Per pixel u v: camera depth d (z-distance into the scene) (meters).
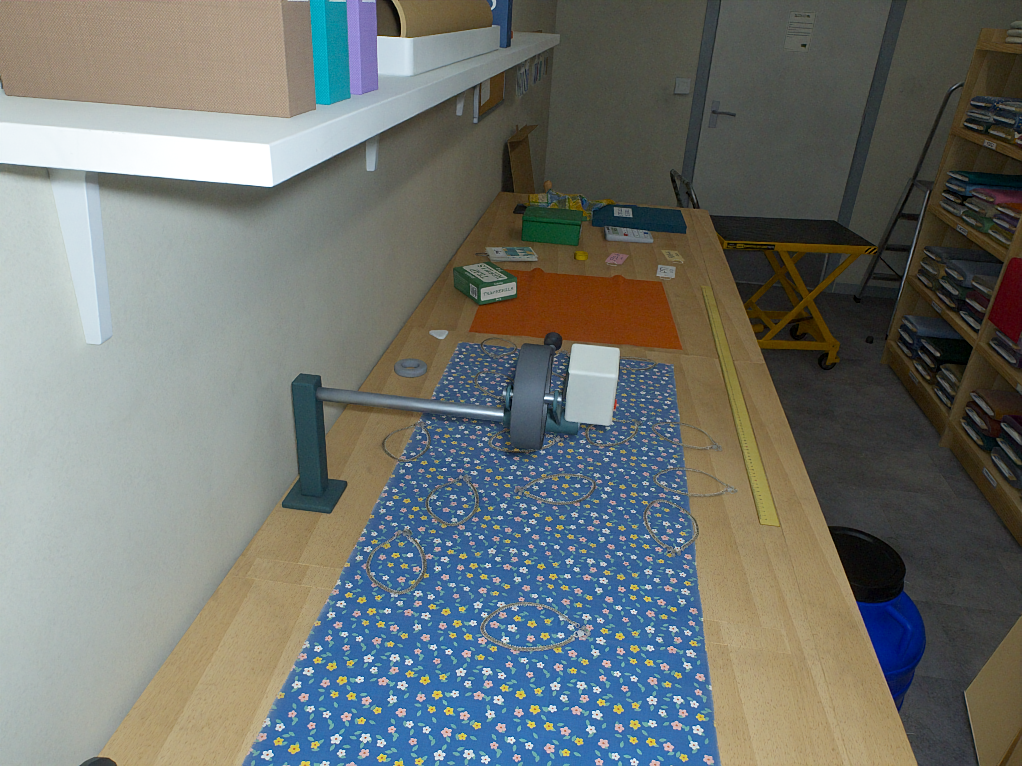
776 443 1.261
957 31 4.072
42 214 0.562
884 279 4.496
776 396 1.417
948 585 2.337
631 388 1.410
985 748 1.391
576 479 1.130
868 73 4.217
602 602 0.900
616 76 4.395
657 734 0.741
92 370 0.638
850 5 4.084
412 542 0.979
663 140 4.517
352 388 1.346
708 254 2.224
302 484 1.031
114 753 0.691
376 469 1.126
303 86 0.481
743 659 0.835
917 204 4.487
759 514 1.079
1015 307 2.643
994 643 2.127
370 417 1.262
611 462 1.178
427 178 1.724
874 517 2.636
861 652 0.854
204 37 0.452
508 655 0.819
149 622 0.769
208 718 0.730
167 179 0.715
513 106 2.989
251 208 0.890
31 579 0.593
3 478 0.552
